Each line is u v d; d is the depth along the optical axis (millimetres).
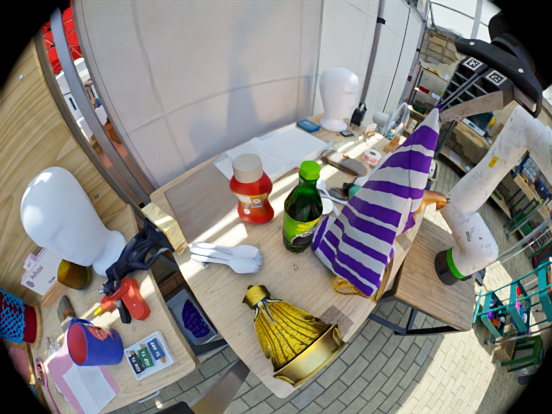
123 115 321
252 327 287
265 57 489
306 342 202
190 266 357
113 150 350
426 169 145
